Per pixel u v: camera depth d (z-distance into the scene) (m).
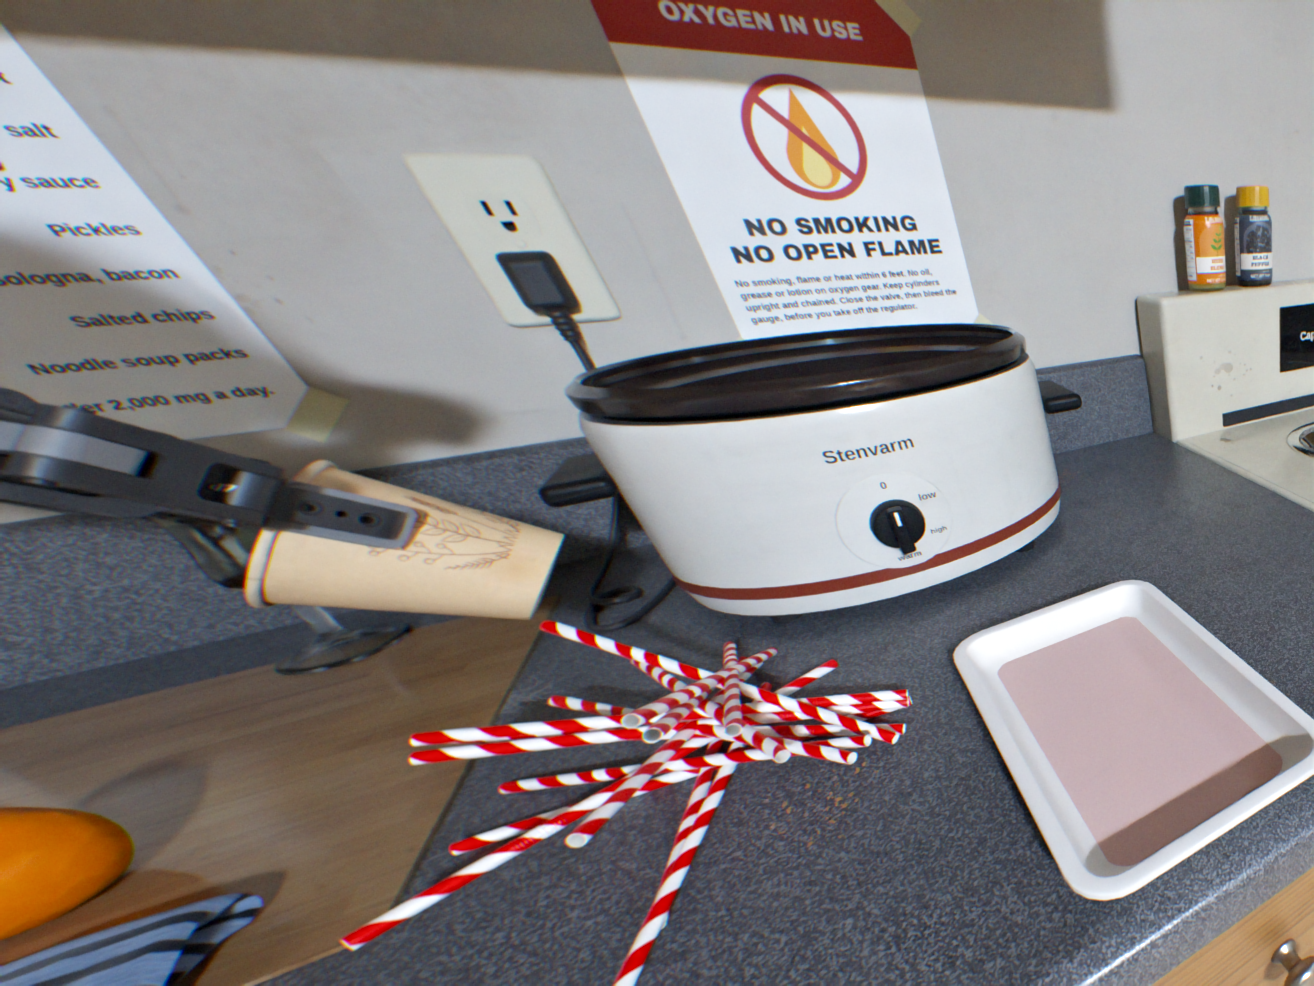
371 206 0.419
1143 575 0.492
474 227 0.444
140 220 0.374
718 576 0.409
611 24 0.445
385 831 0.294
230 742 0.349
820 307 0.582
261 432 0.431
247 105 0.379
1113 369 0.757
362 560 0.286
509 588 0.323
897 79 0.547
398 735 0.351
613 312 0.502
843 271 0.580
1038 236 0.666
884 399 0.397
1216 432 0.817
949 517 0.441
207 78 0.369
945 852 0.279
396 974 0.238
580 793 0.314
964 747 0.334
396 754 0.338
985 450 0.452
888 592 0.443
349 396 0.446
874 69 0.536
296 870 0.276
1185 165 0.726
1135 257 0.736
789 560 0.406
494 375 0.482
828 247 0.567
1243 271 0.777
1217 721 0.340
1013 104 0.604
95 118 0.355
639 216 0.492
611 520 0.543
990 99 0.592
